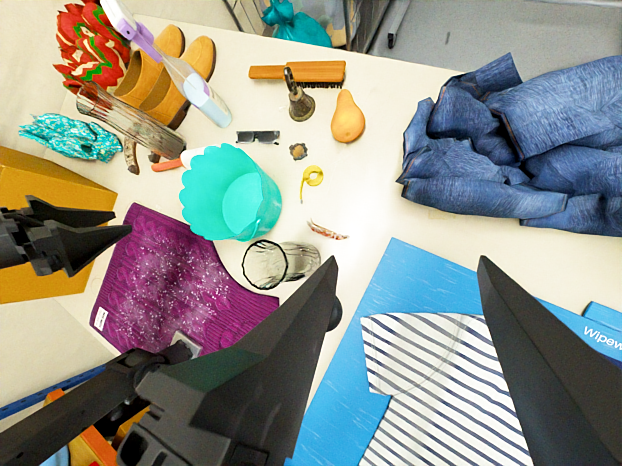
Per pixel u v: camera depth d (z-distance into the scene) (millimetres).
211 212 503
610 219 281
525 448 336
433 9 1235
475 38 1164
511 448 341
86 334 1229
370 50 1325
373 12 1166
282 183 501
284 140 506
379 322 409
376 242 433
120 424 1245
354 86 466
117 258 619
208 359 66
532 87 292
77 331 1177
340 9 1024
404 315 399
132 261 603
